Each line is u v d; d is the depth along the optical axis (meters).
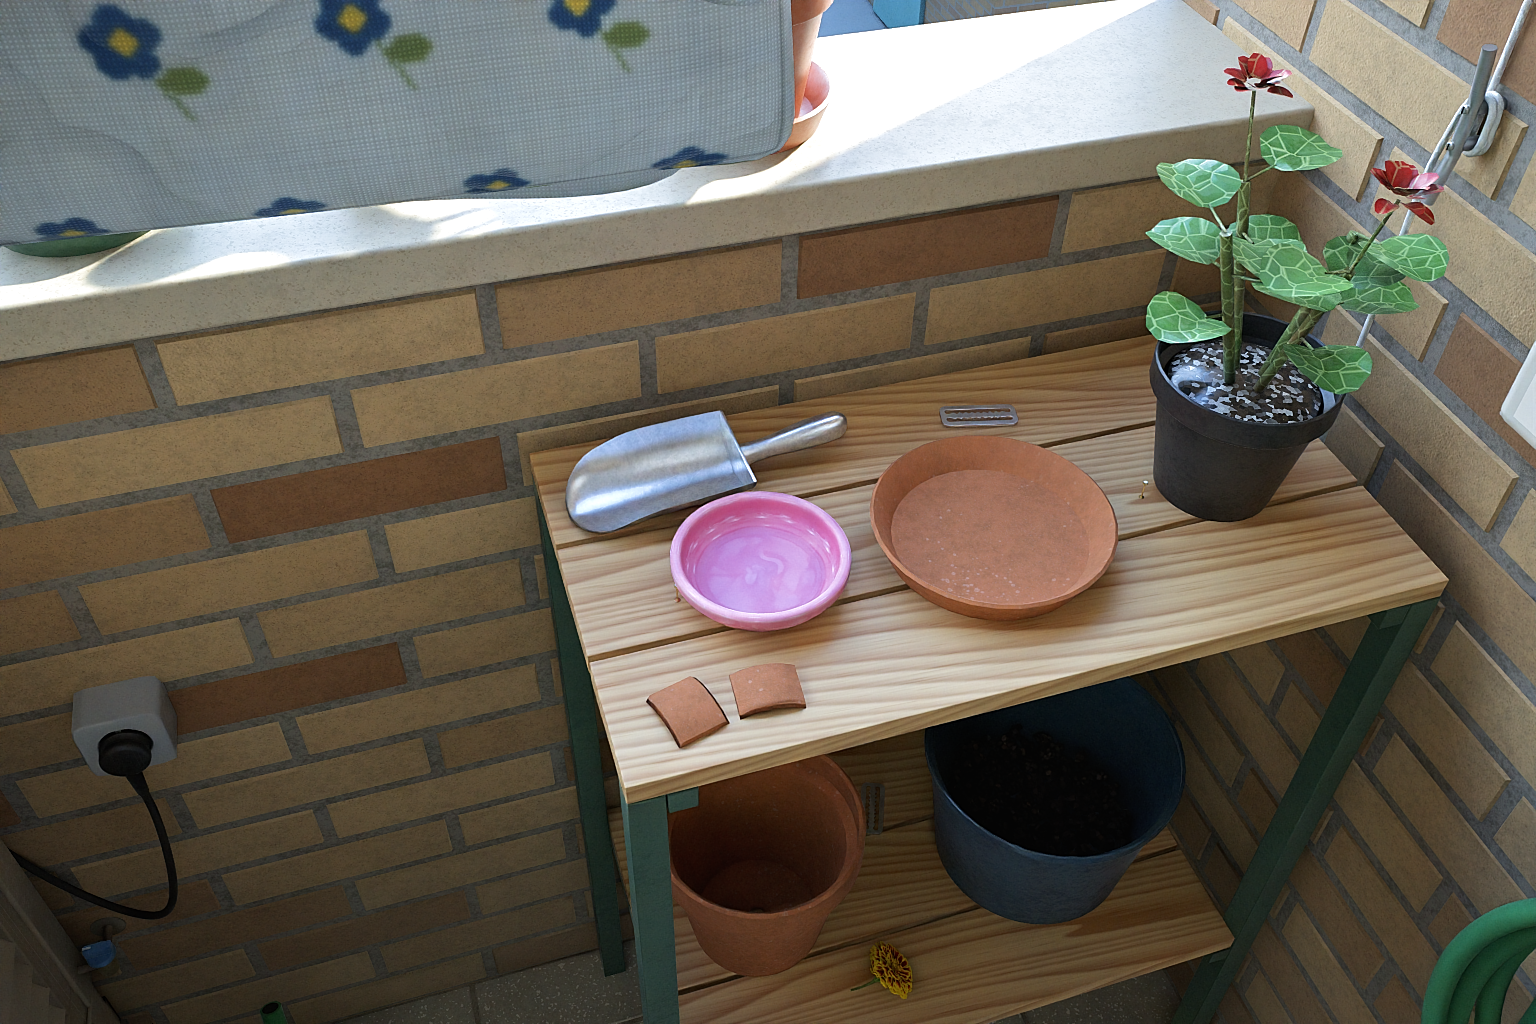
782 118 0.377
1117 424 1.074
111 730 1.058
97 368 0.889
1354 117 1.004
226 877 1.293
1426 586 0.955
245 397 0.942
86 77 0.317
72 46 0.313
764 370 1.069
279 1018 1.326
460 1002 1.551
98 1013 1.286
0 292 0.834
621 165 0.372
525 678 1.231
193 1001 1.415
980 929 1.302
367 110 0.336
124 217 0.344
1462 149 0.885
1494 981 0.959
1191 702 1.405
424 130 0.344
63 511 0.959
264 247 0.875
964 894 1.329
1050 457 1.007
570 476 0.990
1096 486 0.981
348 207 0.362
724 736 0.848
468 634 1.168
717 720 0.850
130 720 1.057
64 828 1.177
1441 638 1.029
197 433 0.946
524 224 0.900
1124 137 1.003
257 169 0.339
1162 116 1.025
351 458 1.006
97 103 0.321
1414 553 0.976
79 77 0.317
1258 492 0.970
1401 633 0.988
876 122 1.010
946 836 1.295
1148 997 1.572
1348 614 0.947
